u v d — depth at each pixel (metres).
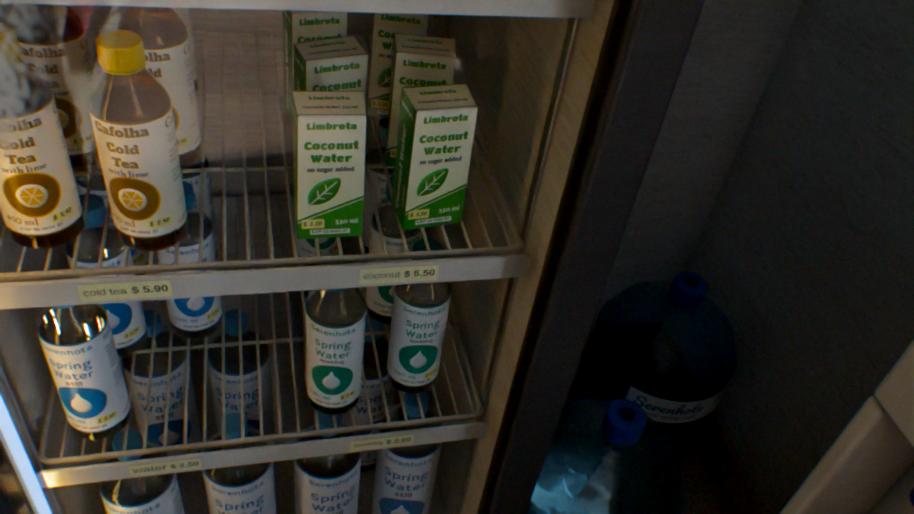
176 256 0.694
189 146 0.778
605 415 1.126
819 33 1.285
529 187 0.765
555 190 0.698
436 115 0.684
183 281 0.677
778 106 1.396
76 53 0.698
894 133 1.146
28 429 0.811
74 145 0.746
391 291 0.990
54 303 0.662
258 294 1.361
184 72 0.728
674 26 0.534
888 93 1.153
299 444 0.877
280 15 1.030
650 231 1.626
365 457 1.244
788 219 1.387
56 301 0.661
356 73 0.744
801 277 1.363
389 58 0.859
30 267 0.866
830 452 0.781
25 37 0.716
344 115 0.654
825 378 1.319
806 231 1.344
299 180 0.687
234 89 1.087
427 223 0.767
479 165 0.864
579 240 0.657
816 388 1.342
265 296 1.368
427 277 0.739
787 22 1.343
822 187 1.299
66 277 0.666
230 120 1.119
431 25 1.087
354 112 0.660
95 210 0.810
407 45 0.763
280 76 1.089
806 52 1.317
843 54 1.236
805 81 1.324
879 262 1.189
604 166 0.607
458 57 0.996
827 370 1.313
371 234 0.953
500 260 0.746
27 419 0.809
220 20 1.016
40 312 0.894
